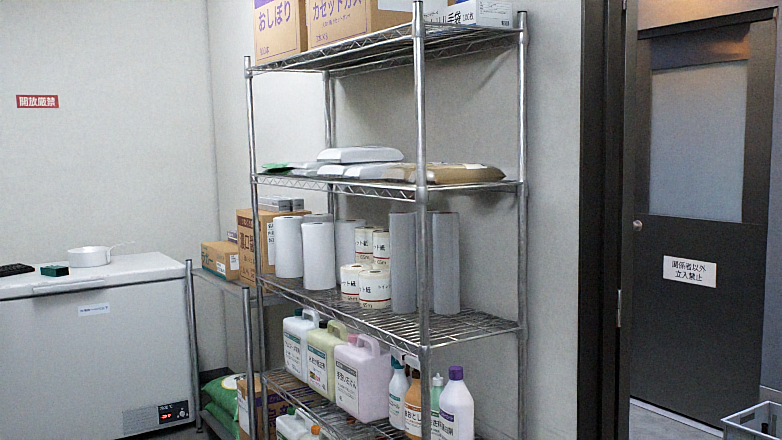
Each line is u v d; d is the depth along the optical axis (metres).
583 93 1.703
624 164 1.811
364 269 2.247
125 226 3.997
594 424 1.844
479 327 1.935
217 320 4.340
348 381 2.316
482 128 2.051
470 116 2.094
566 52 1.745
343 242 2.497
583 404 1.813
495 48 1.944
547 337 1.896
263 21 2.514
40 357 3.210
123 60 3.903
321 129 2.961
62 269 3.359
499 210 2.019
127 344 3.409
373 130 2.591
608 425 1.874
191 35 4.085
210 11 4.064
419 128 1.686
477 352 2.170
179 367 3.556
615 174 1.791
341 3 2.042
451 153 2.192
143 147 4.006
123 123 3.936
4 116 3.626
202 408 3.920
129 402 3.442
